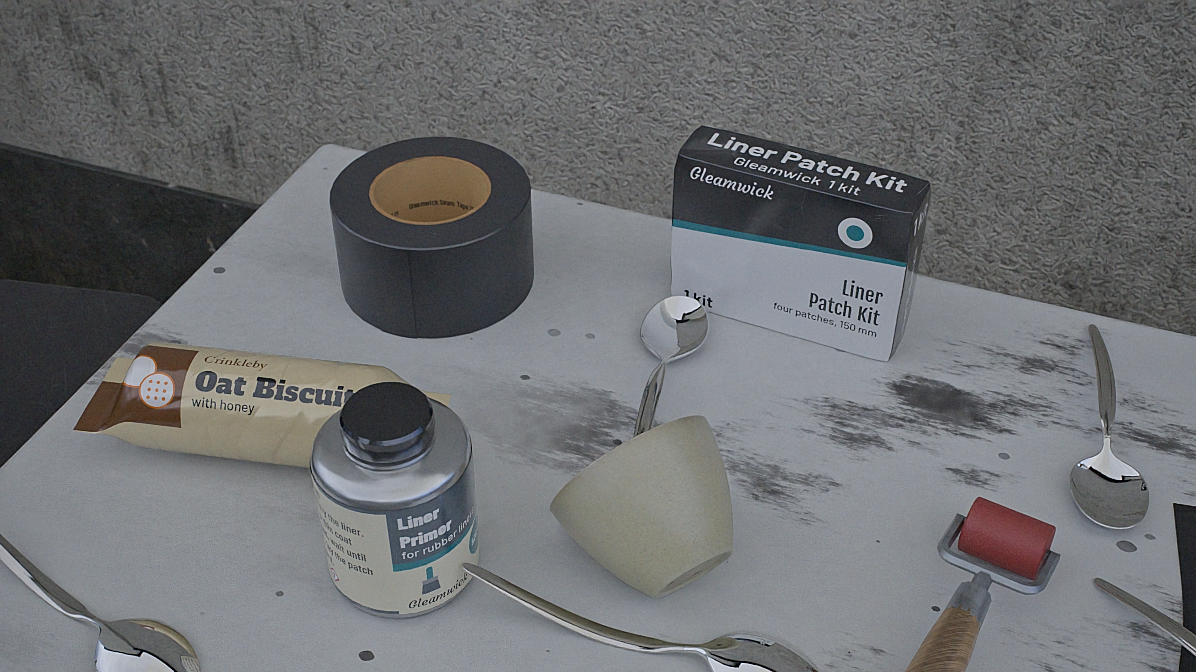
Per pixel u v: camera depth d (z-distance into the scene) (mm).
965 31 1387
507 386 927
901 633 776
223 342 960
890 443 888
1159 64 1337
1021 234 1500
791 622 781
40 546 821
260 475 865
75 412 907
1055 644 770
